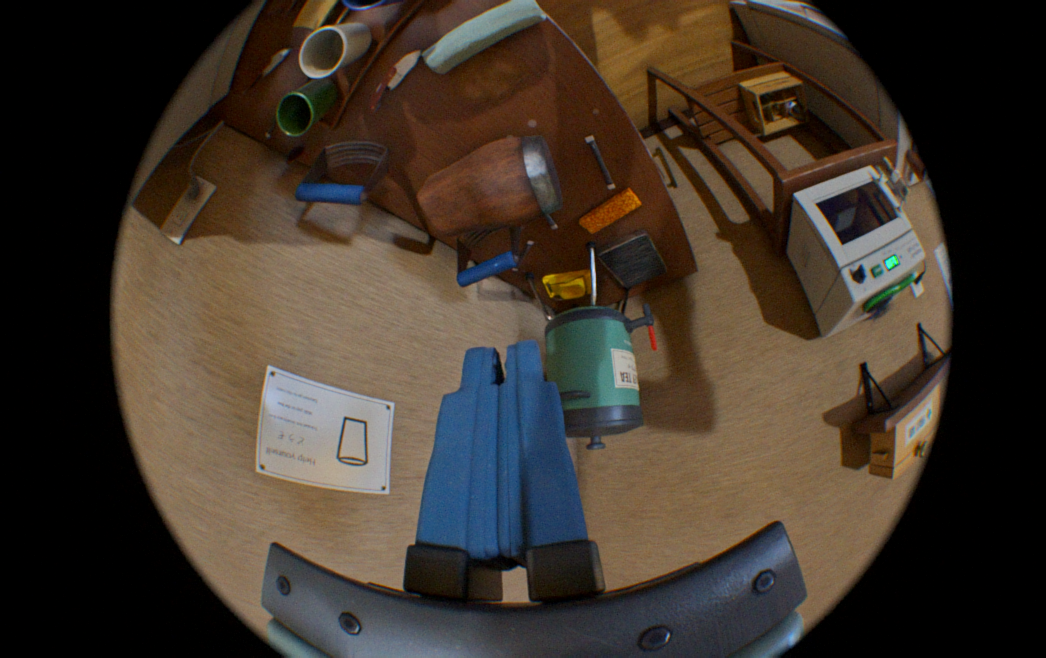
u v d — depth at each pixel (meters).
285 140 0.246
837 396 0.282
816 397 0.328
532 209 0.321
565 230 0.522
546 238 0.543
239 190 0.203
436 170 0.382
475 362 0.083
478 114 0.299
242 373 0.193
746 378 0.477
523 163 0.280
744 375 0.483
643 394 0.647
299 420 0.244
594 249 0.552
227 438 0.142
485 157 0.286
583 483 0.651
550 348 0.554
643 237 0.501
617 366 0.476
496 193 0.297
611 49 0.637
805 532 0.193
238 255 0.210
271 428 0.205
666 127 0.877
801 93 0.276
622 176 0.396
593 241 0.549
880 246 0.132
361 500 0.266
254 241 0.235
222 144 0.146
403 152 0.341
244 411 0.179
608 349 0.489
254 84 0.110
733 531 0.337
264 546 0.106
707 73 0.621
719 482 0.424
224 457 0.126
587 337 0.502
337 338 0.329
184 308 0.119
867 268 0.161
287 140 0.248
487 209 0.315
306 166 0.318
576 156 0.368
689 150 0.776
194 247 0.135
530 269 0.640
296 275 0.293
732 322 0.544
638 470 0.571
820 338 0.357
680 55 0.585
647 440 0.591
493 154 0.283
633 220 0.488
